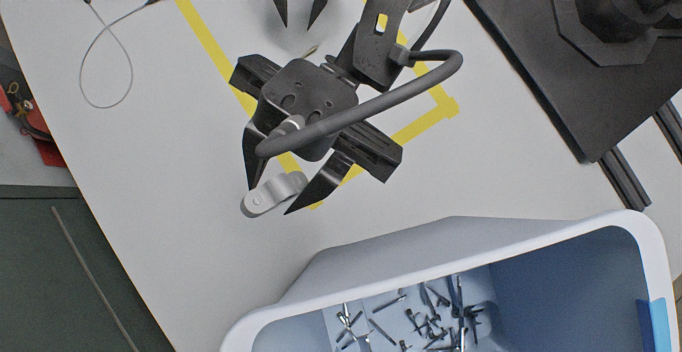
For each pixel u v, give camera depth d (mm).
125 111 589
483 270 521
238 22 602
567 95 554
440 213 574
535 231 280
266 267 567
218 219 573
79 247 930
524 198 576
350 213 574
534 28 563
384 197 576
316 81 206
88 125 587
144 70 595
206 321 559
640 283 241
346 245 536
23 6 608
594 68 558
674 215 572
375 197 576
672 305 233
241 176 579
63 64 597
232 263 567
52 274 800
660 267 235
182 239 571
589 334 313
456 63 154
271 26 601
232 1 606
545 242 237
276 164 581
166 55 597
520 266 425
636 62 550
